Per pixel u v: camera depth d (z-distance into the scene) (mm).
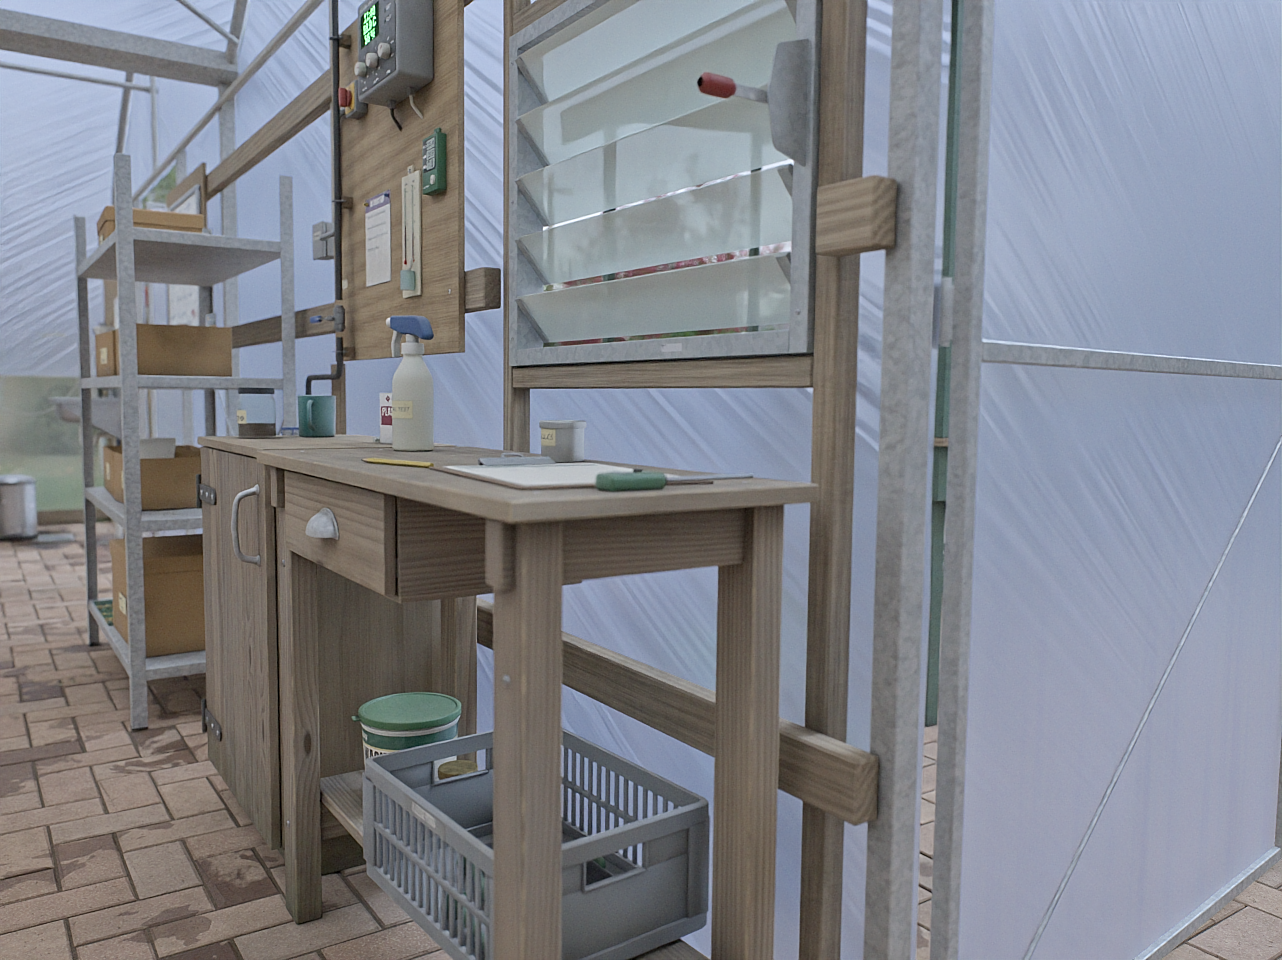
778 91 1168
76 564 5195
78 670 3215
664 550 1064
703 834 1248
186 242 2637
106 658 3364
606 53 1615
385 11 1982
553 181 1725
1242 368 1631
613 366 1583
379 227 2263
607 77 1547
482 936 1200
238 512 1762
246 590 1881
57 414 5783
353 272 2427
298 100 2803
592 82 1580
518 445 1891
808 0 1186
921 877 1880
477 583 1311
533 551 954
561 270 1778
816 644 1227
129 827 2059
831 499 1198
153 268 3158
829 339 1189
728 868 1174
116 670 3222
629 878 1184
